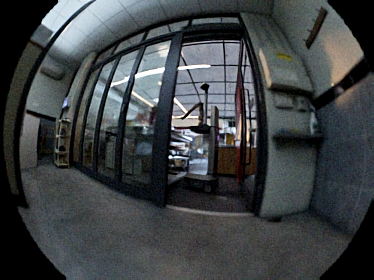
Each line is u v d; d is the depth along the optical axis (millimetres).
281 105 864
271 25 996
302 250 234
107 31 1398
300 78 750
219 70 3260
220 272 288
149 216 814
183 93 4852
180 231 665
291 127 845
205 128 1766
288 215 699
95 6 634
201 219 857
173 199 1277
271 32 986
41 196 309
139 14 1223
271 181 833
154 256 381
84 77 1804
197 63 3058
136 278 197
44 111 1459
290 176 792
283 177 809
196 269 318
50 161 1224
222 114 6775
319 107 676
